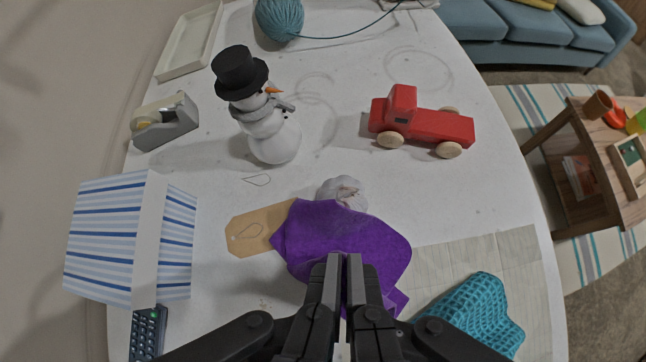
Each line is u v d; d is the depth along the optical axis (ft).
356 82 0.976
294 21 0.977
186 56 1.298
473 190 0.720
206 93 1.120
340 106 0.940
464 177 0.743
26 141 0.546
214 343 0.175
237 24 1.349
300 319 0.209
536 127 3.163
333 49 1.085
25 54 0.495
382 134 0.765
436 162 0.782
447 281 0.630
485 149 0.765
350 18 1.175
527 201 0.662
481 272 0.589
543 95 3.360
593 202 2.134
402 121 0.701
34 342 0.410
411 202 0.747
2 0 0.311
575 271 2.199
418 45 1.016
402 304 0.604
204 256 0.795
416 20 1.098
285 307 0.688
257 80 0.528
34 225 0.555
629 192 1.249
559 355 0.431
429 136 0.732
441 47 0.991
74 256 0.557
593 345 1.650
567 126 3.034
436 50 0.987
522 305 0.541
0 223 0.413
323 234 0.707
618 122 1.449
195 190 0.907
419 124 0.742
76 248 0.567
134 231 0.548
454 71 0.923
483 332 0.531
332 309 0.237
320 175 0.839
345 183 0.670
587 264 2.166
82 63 0.810
